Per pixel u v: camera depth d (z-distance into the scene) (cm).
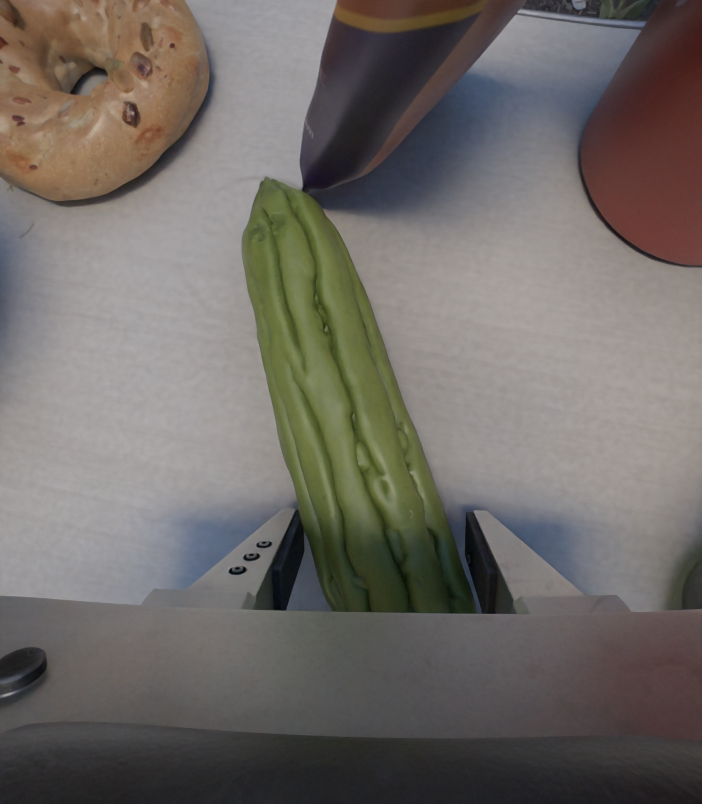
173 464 15.8
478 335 16.4
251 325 16.5
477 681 6.2
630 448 15.8
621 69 14.0
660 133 12.6
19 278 16.8
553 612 8.9
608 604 9.1
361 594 12.0
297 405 12.5
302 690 6.1
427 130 17.4
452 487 15.7
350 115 10.7
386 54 8.3
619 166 14.6
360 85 9.5
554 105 17.6
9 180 16.2
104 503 15.7
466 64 9.7
